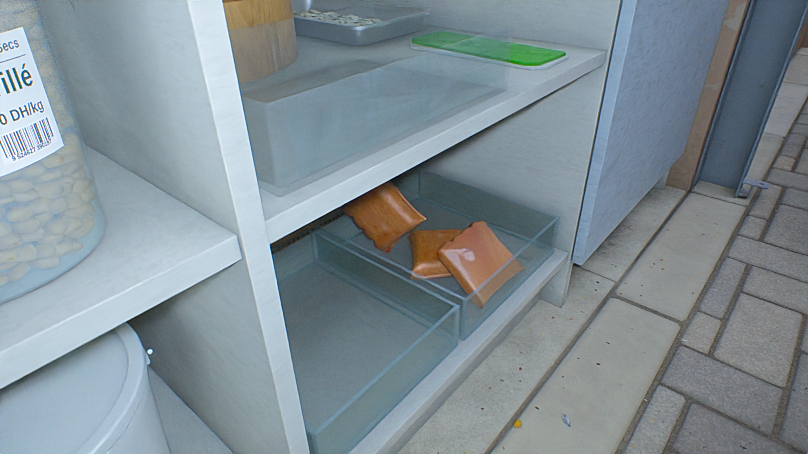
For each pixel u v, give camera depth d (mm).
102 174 378
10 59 224
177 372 560
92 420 364
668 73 857
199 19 239
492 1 746
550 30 707
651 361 797
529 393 749
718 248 1050
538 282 778
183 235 304
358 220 812
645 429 693
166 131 309
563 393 748
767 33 1094
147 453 408
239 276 328
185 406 595
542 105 762
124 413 364
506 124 818
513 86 543
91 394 383
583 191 778
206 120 269
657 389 750
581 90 714
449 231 841
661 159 1043
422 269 771
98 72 342
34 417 367
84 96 381
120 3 278
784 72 1077
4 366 228
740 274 977
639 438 682
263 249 318
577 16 675
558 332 853
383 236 805
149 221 319
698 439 679
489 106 490
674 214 1168
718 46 1100
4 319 244
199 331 439
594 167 752
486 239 776
